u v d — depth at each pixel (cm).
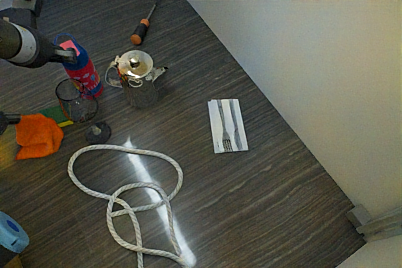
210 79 91.7
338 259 70.1
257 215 74.0
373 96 54.8
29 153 78.3
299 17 61.9
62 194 74.7
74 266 67.6
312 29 60.3
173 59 94.6
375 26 48.0
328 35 57.4
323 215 74.5
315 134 76.4
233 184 77.3
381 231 65.3
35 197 74.1
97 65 92.6
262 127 84.9
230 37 91.6
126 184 76.3
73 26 99.3
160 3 105.4
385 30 46.8
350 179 72.3
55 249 69.1
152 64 76.6
